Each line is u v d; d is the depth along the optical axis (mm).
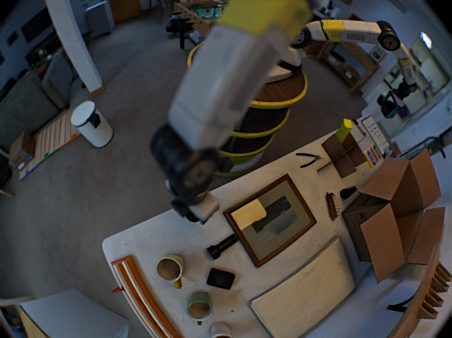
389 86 2846
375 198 481
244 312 473
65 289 867
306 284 497
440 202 356
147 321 394
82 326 512
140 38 2096
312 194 648
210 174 232
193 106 154
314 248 574
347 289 489
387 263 342
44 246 960
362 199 580
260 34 103
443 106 631
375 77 1711
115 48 1978
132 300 413
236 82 133
